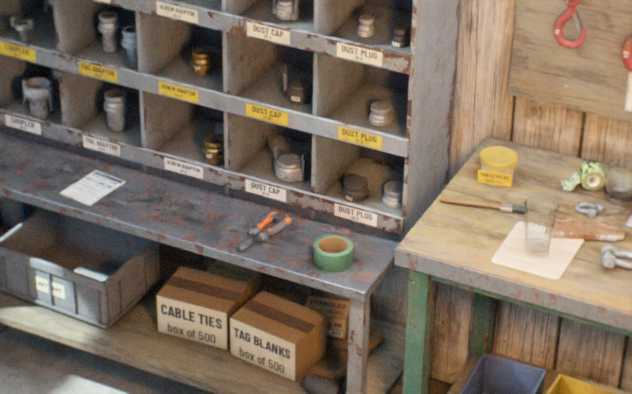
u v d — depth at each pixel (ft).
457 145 13.881
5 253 15.008
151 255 15.204
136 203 13.831
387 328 14.929
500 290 11.831
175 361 14.456
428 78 12.846
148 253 15.088
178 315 14.633
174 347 14.635
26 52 14.186
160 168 14.121
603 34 12.616
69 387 15.291
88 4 14.288
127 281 14.931
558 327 14.358
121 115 14.540
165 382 15.375
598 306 11.500
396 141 12.824
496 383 13.987
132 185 14.088
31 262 14.880
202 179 13.958
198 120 14.818
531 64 13.038
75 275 14.653
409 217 13.280
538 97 13.155
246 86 13.744
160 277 15.465
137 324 14.933
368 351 14.511
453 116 13.757
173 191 14.009
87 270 15.639
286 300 14.564
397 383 15.407
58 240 15.978
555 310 11.911
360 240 13.373
